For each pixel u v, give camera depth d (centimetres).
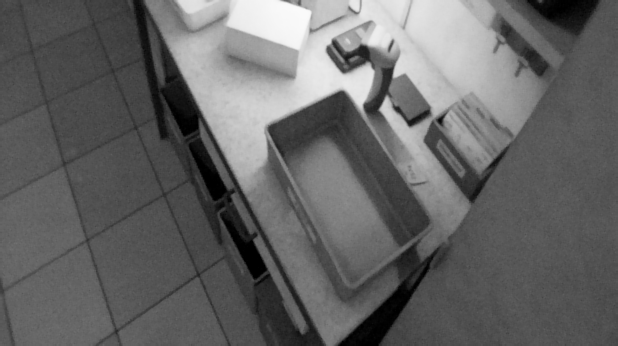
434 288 61.4
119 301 145.2
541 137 38.3
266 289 125.9
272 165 81.2
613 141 32.4
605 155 33.4
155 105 167.5
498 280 49.3
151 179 171.2
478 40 92.2
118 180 168.9
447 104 98.4
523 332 48.3
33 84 187.6
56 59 196.9
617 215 34.0
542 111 37.3
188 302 148.5
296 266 73.3
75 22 211.0
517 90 87.7
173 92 165.4
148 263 153.5
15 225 153.1
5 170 163.9
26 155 168.6
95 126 180.5
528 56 81.5
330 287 72.2
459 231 52.6
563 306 42.0
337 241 76.3
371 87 89.1
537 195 40.7
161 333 141.9
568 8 57.6
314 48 101.8
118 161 173.3
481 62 93.5
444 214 82.8
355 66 99.8
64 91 187.9
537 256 43.1
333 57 99.8
